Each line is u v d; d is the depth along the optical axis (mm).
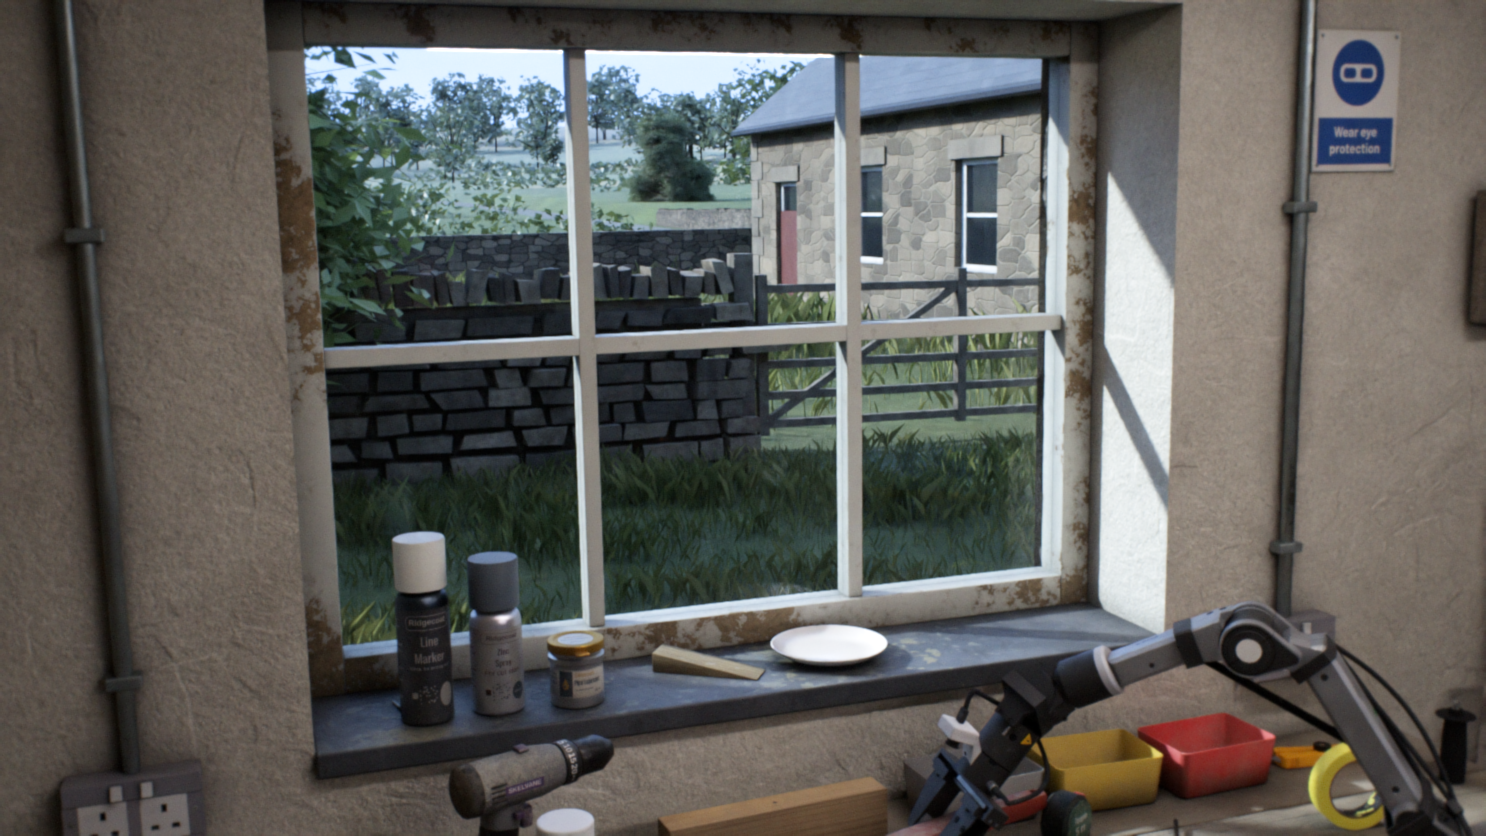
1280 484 2114
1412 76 2087
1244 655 1541
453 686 1922
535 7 1859
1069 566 2250
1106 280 2161
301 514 1853
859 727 1940
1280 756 2052
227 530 1633
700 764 1870
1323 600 2172
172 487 1607
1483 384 2214
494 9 1842
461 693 1894
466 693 1893
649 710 1821
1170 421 2034
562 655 1818
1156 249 2037
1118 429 2158
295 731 1691
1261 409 2083
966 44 2065
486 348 1912
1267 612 1597
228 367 1609
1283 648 1526
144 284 1568
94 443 1556
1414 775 1549
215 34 1555
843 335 2079
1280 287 2063
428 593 1760
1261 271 2049
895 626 2154
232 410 1617
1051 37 2108
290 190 1792
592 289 1947
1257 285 2050
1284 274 2062
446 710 1785
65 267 1540
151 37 1535
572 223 1938
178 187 1565
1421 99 2098
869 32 2014
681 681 1925
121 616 1587
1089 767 1895
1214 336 2038
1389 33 2057
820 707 1899
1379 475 2173
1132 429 2123
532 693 1888
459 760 1762
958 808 1843
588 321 1951
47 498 1567
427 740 1732
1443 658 2268
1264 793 1966
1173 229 1997
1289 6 2000
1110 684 1621
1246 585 2120
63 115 1518
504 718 1798
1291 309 2056
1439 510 2221
